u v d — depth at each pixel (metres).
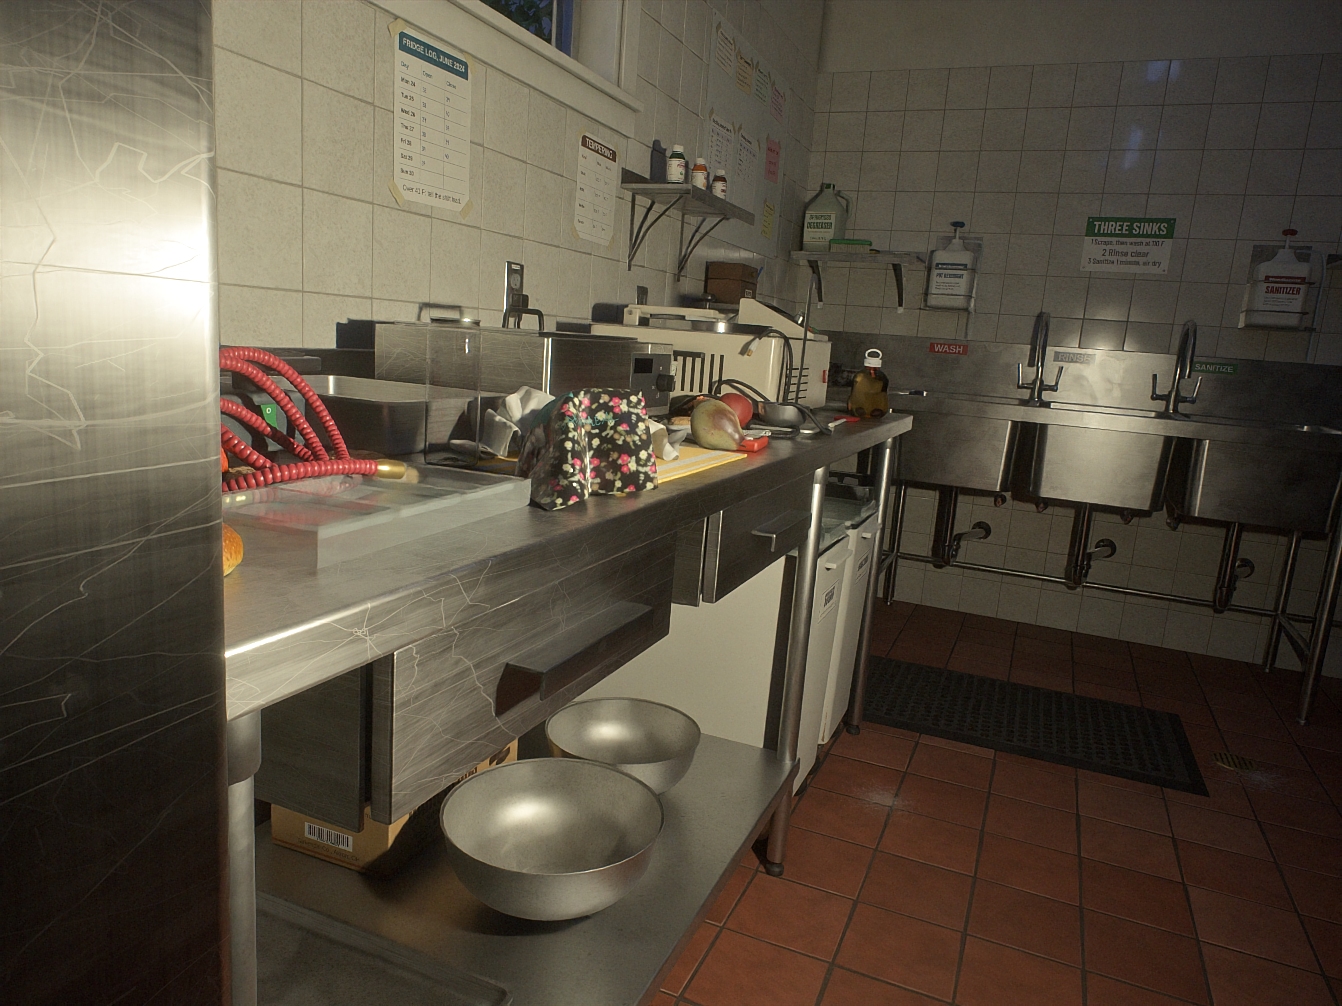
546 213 2.006
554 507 0.810
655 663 1.954
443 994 1.058
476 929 1.231
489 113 1.768
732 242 3.092
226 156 1.246
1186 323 3.370
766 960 1.587
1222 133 3.241
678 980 1.522
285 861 1.349
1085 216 3.448
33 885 0.259
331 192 1.428
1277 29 3.138
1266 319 3.142
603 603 0.835
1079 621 3.667
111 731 0.275
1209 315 3.337
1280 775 2.488
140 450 0.270
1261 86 3.177
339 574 0.564
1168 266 3.366
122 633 0.274
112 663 0.272
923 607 3.871
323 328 1.452
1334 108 3.106
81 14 0.238
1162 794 2.328
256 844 1.386
